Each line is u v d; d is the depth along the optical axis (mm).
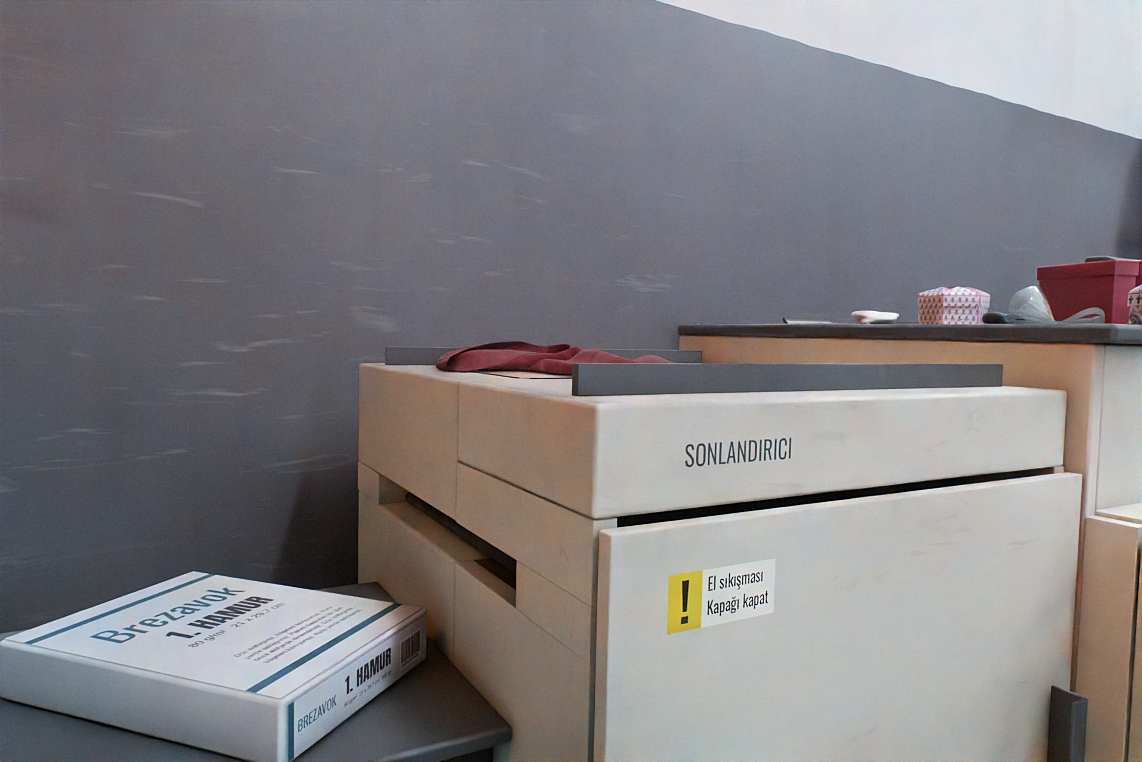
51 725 623
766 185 1607
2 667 660
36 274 1002
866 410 651
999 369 841
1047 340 824
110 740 603
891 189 1797
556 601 570
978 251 1972
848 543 621
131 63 1040
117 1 1028
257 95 1119
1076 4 2122
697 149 1514
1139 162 2333
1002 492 721
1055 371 820
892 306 1823
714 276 1554
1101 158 2229
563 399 562
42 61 992
